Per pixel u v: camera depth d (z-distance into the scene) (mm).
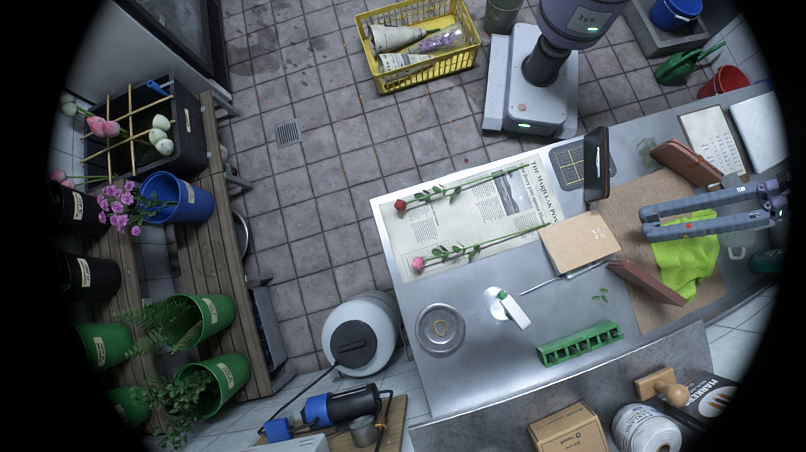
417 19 1907
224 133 1873
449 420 432
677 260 845
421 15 1969
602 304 839
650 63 1879
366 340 1206
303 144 1846
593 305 839
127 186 1040
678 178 889
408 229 885
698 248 809
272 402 1286
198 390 979
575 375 437
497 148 1809
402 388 1093
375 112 1867
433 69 1776
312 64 1932
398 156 1818
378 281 1704
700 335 438
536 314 840
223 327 1312
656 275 845
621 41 1909
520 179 900
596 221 859
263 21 2001
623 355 439
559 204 888
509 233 875
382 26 1775
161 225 1768
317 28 1976
